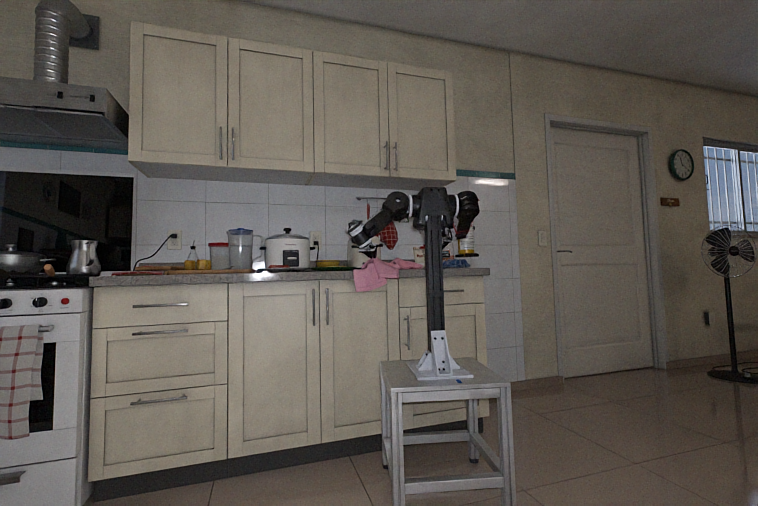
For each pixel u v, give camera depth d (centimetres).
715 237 290.7
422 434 167.9
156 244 204.4
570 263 300.6
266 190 224.2
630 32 267.9
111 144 194.0
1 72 189.4
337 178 216.2
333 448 175.1
